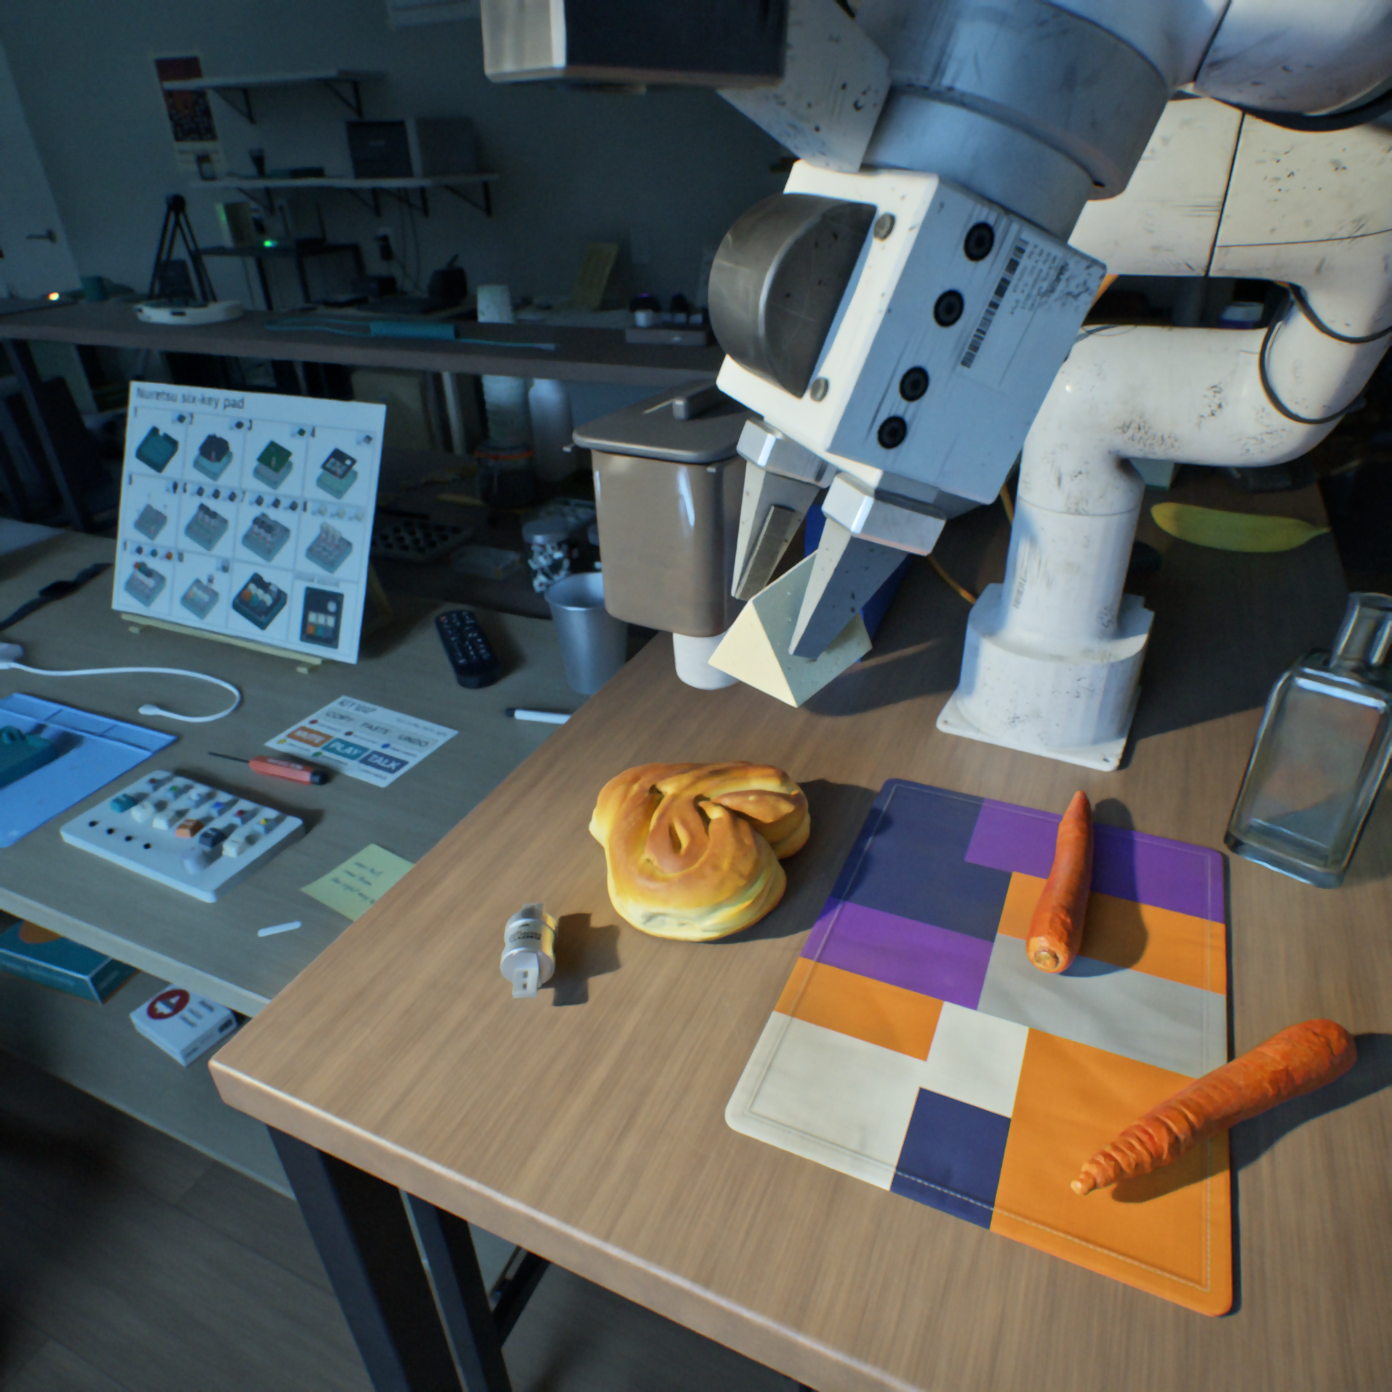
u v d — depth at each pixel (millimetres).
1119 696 674
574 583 1063
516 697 1062
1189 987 499
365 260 4114
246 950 741
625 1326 1223
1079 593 646
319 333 1272
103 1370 1198
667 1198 413
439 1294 928
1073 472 609
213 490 1187
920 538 247
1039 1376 350
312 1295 1268
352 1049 486
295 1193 545
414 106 3685
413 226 3907
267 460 1150
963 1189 409
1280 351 512
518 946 505
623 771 631
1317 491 1144
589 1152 432
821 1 199
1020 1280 379
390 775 938
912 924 545
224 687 1103
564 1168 426
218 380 4471
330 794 915
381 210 3964
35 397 1498
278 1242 1331
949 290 219
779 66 183
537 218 3691
